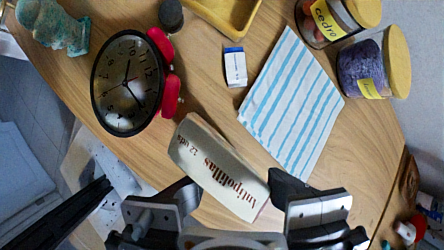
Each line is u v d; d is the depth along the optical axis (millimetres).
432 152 195
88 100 252
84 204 414
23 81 968
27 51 233
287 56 252
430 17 77
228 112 262
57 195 1038
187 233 74
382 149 280
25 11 102
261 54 255
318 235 75
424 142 217
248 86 259
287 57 252
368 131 274
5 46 282
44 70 241
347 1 130
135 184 592
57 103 1010
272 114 259
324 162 275
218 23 225
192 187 145
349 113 268
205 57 253
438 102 127
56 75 244
